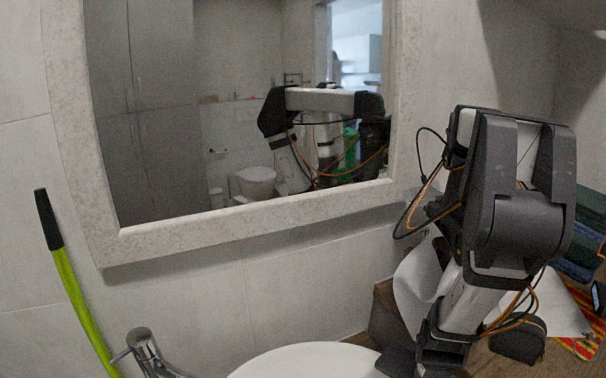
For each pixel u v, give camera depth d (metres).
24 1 0.235
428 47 0.515
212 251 0.485
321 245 0.581
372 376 0.531
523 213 0.202
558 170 0.192
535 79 0.731
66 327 0.412
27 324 0.375
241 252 0.509
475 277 0.254
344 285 0.657
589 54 0.664
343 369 0.558
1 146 0.285
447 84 0.571
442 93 0.574
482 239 0.217
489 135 0.215
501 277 0.242
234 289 0.533
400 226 0.664
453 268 0.514
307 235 0.556
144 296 0.459
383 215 0.625
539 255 0.205
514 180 0.206
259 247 0.521
